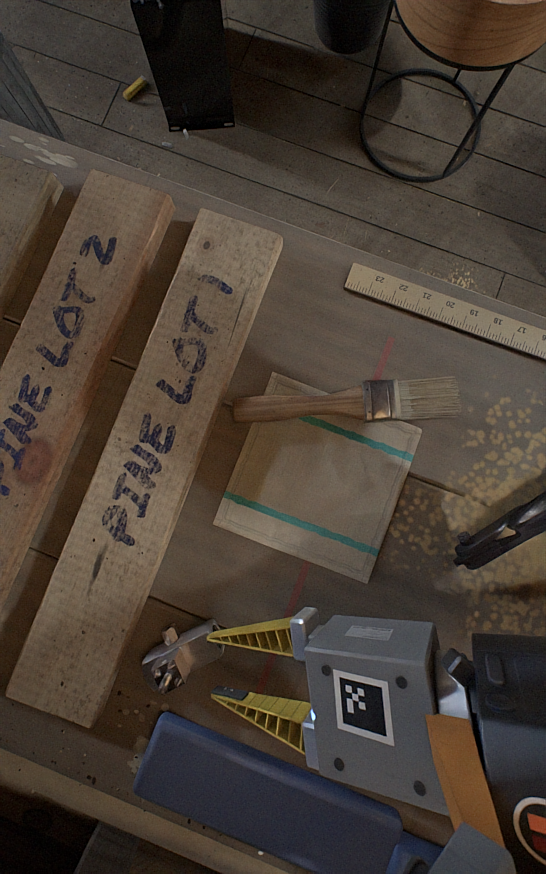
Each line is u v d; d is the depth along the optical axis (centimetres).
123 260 33.4
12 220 33.8
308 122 126.9
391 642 21.2
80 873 28.7
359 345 34.8
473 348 34.6
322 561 33.1
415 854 29.3
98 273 33.3
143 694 32.5
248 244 33.4
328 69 128.4
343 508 33.5
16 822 43.0
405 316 35.0
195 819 30.0
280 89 127.9
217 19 97.4
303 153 126.0
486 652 18.4
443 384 33.1
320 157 125.8
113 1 131.3
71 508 33.8
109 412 34.5
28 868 39.1
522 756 13.6
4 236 33.7
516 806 13.2
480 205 123.8
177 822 31.6
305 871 31.2
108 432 34.4
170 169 125.9
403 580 33.0
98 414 34.5
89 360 32.7
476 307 34.4
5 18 131.2
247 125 127.0
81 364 32.7
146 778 30.2
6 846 40.3
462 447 33.9
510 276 121.7
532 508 32.7
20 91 98.1
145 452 31.9
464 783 13.7
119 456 32.0
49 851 41.5
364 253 35.5
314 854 29.7
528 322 34.8
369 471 33.7
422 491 33.6
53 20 131.0
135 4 93.2
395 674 19.1
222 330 32.8
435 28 83.1
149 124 127.4
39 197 34.0
